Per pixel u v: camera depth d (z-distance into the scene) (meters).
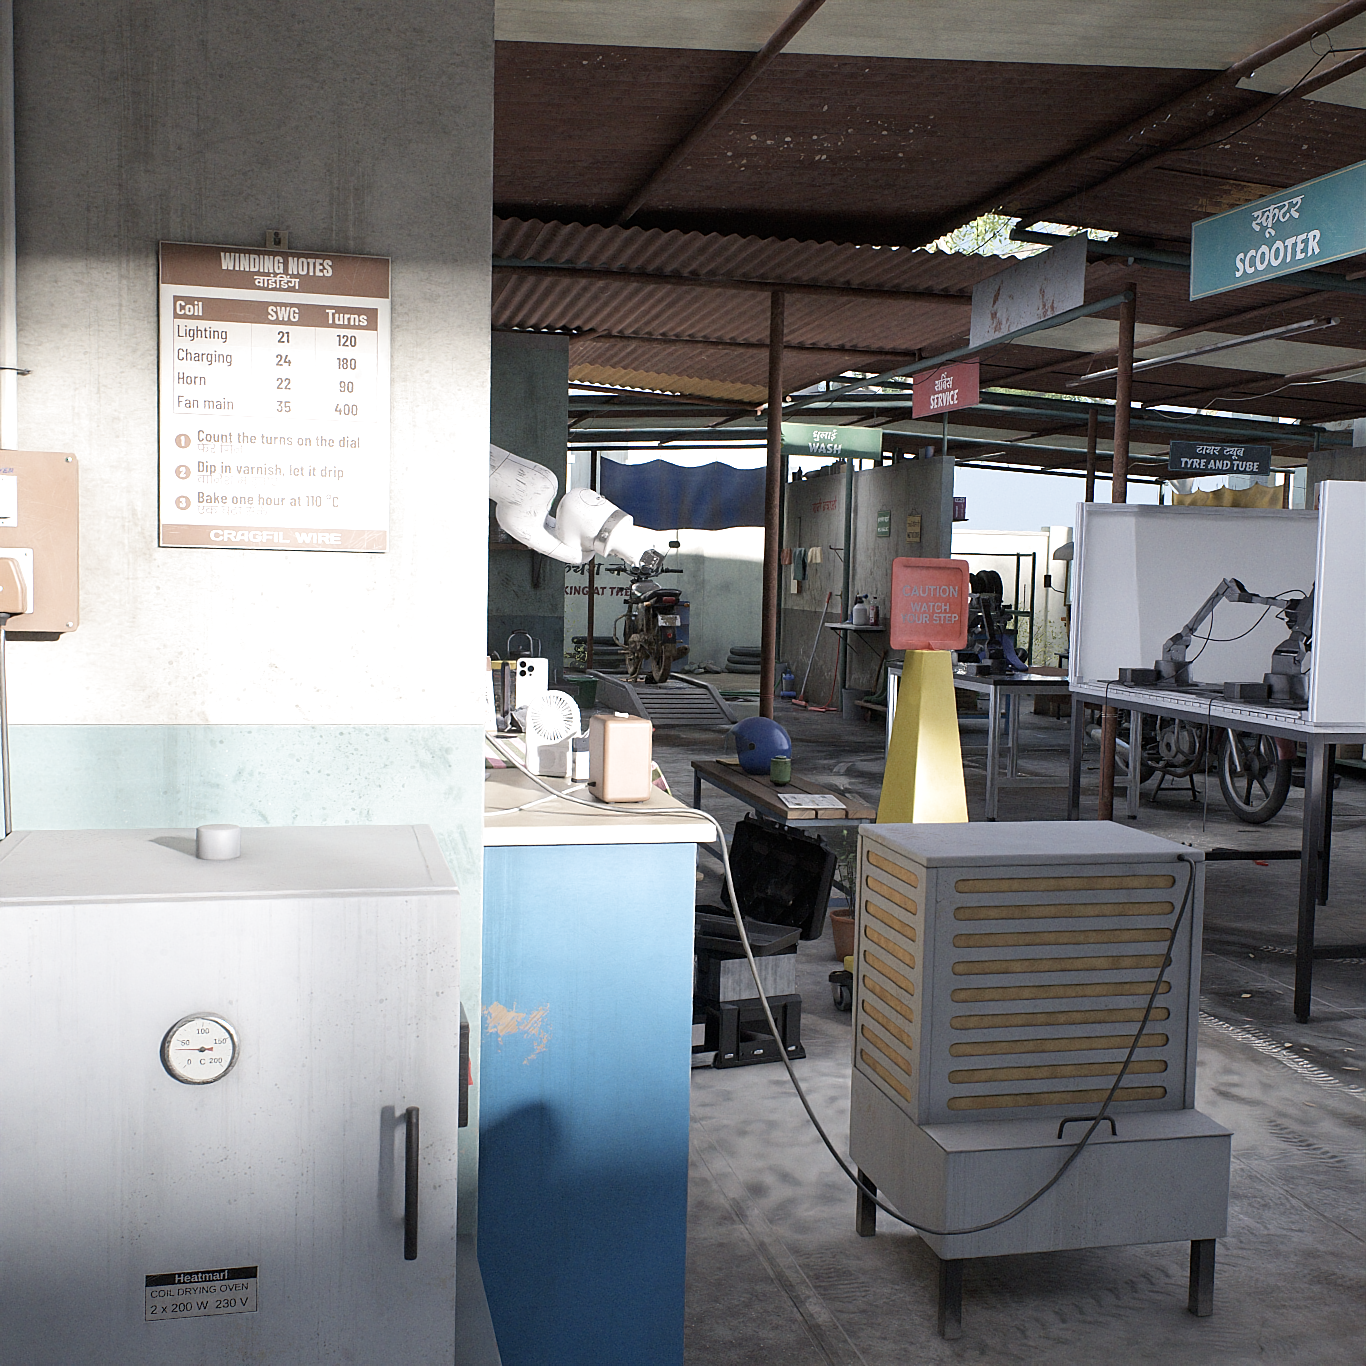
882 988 2.820
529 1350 2.152
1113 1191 2.592
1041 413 12.032
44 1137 1.388
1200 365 9.219
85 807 1.823
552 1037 2.127
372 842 1.708
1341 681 4.387
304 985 1.430
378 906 1.440
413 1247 1.427
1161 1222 2.617
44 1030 1.381
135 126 1.781
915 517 12.685
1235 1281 2.804
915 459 12.751
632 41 3.918
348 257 1.837
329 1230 1.452
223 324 1.811
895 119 4.719
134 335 1.797
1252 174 5.331
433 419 1.881
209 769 1.852
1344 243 4.205
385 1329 1.471
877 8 3.744
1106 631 5.881
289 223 1.827
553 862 2.109
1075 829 2.922
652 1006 2.156
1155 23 3.916
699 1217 3.017
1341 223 4.215
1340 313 7.460
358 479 1.858
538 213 5.887
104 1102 1.397
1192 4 3.779
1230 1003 4.655
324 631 1.870
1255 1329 2.627
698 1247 2.884
